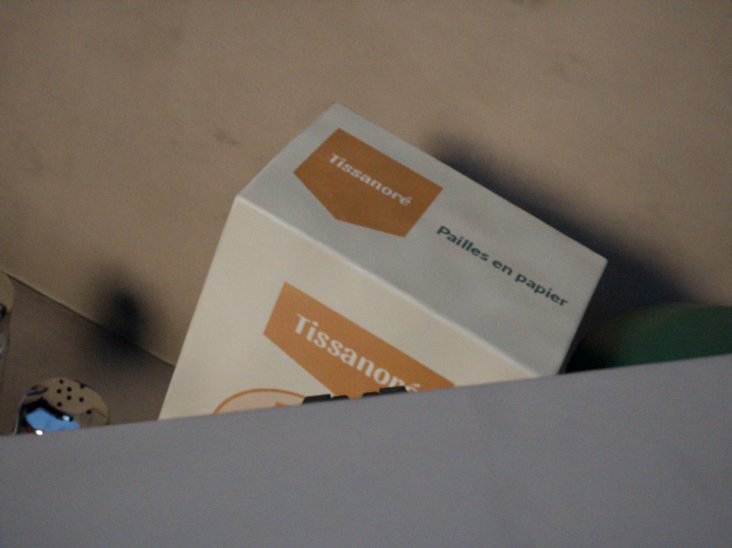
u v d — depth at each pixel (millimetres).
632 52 453
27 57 549
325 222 381
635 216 487
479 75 479
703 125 458
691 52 445
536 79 472
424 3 471
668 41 446
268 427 54
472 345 368
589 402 52
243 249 386
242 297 396
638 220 488
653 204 482
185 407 431
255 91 518
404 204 400
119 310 611
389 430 52
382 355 384
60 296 620
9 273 624
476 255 394
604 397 53
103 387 592
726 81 446
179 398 430
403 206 399
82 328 614
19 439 56
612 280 506
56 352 598
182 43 518
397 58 487
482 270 389
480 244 398
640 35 449
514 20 462
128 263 592
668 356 405
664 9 441
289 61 505
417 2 472
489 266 392
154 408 593
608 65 459
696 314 428
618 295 509
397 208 397
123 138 554
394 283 372
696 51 445
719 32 438
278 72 509
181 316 598
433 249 389
